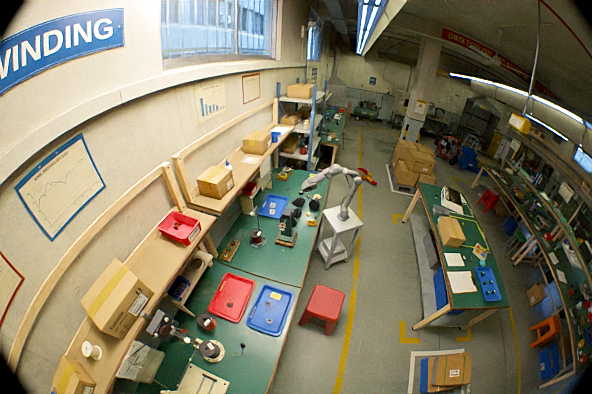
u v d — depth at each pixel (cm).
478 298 106.7
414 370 119.2
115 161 55.0
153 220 81.1
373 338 152.4
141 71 53.3
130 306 46.0
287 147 243.3
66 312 29.1
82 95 32.8
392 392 105.3
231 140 140.2
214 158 124.6
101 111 40.7
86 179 42.9
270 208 186.7
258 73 149.6
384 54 475.7
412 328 155.1
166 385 60.1
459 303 107.1
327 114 462.4
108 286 44.4
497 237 251.4
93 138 42.8
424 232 241.9
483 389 74.4
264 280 128.1
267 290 122.0
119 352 35.5
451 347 129.2
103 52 33.1
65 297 30.7
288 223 143.8
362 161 434.4
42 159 23.9
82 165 40.3
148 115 65.5
